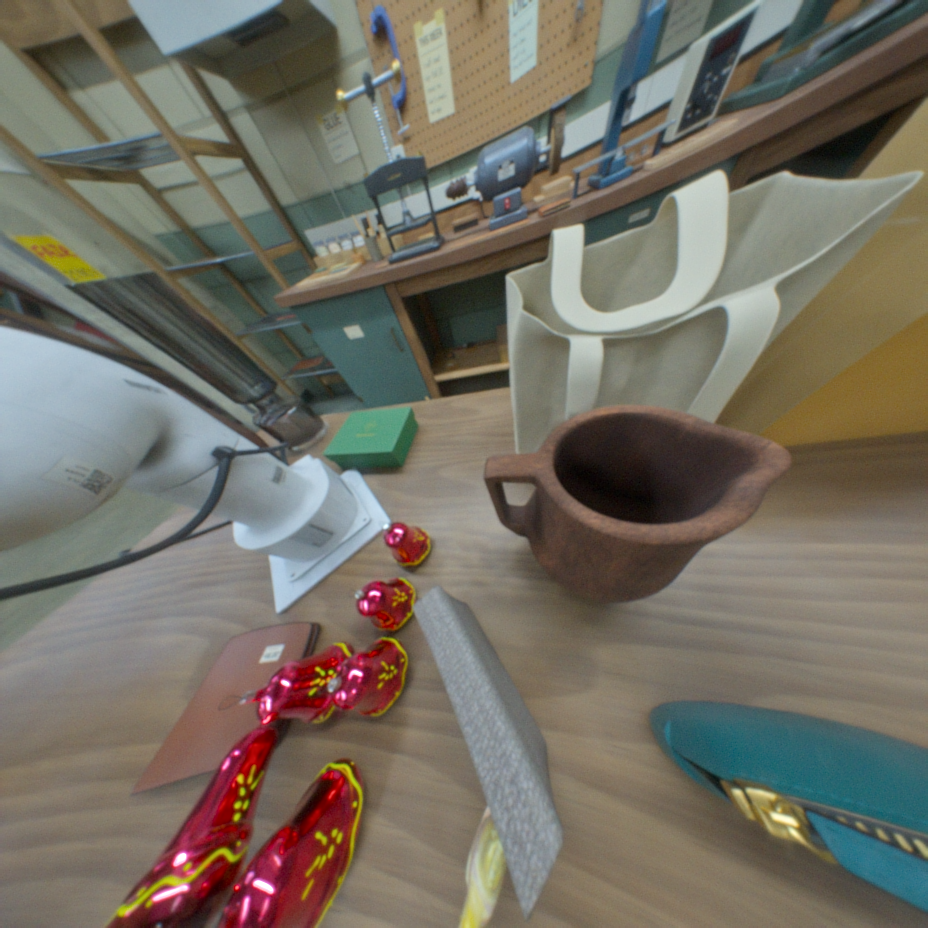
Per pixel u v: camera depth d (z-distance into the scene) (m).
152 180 1.440
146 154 1.381
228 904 0.153
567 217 0.942
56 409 0.146
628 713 0.195
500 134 1.173
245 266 1.655
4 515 0.126
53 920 0.221
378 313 1.270
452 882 0.175
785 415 0.260
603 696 0.202
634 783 0.179
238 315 1.901
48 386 0.152
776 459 0.118
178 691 0.284
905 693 0.188
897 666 0.194
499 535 0.305
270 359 2.101
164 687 0.290
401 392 1.674
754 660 0.201
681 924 0.157
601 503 0.269
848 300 0.227
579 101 1.133
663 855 0.166
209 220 1.514
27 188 1.319
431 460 0.422
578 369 0.207
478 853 0.160
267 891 0.151
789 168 1.174
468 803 0.188
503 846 0.119
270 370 1.812
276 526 0.286
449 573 0.289
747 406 0.290
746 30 0.905
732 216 0.248
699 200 0.209
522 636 0.235
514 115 1.141
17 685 0.337
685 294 0.200
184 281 1.681
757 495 0.111
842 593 0.217
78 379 0.166
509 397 0.488
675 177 0.881
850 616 0.209
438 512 0.349
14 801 0.269
